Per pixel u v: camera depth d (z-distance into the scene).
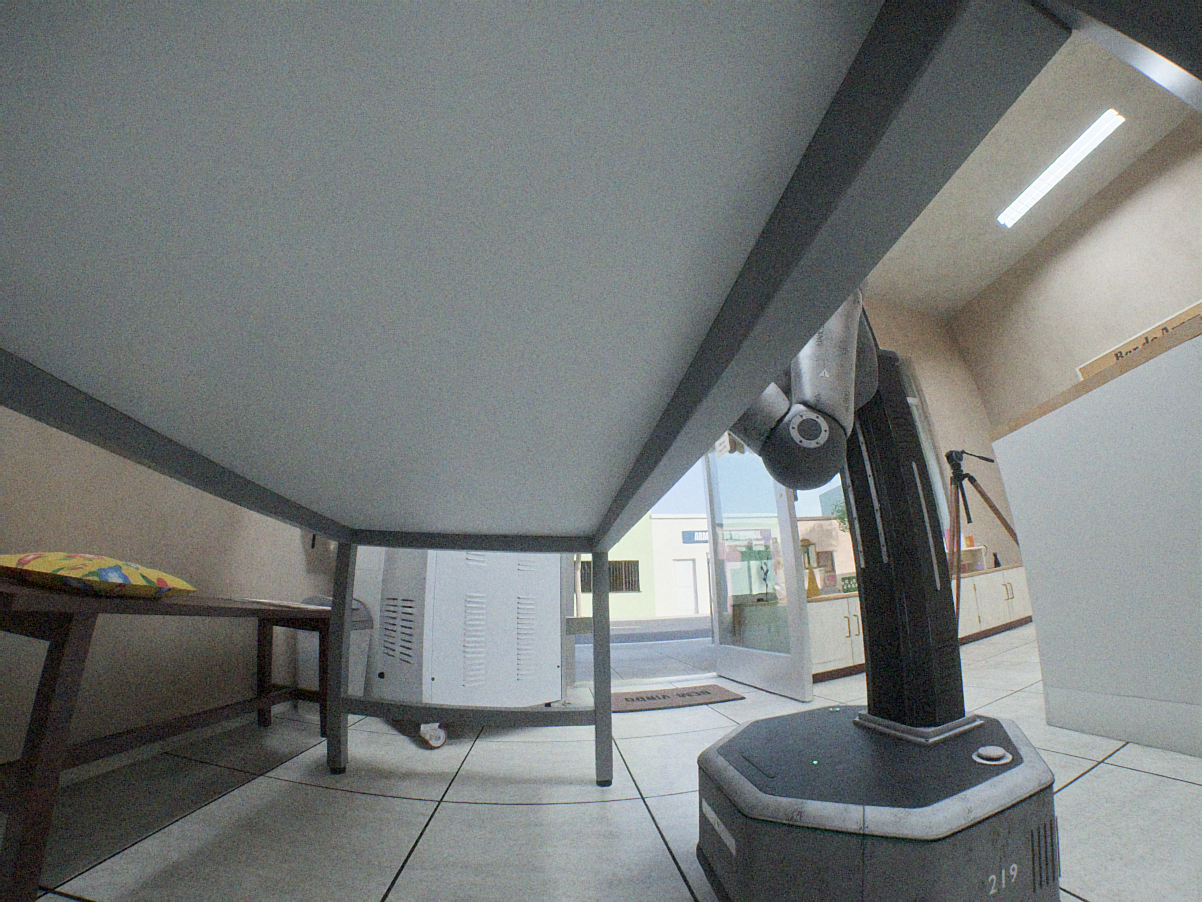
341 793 0.709
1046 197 2.243
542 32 0.107
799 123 0.138
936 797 0.286
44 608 0.300
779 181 0.168
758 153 0.155
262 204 0.156
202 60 0.088
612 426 0.447
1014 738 0.350
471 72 0.119
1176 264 1.610
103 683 0.543
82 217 0.127
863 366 0.560
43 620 0.337
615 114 0.141
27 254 0.133
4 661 0.363
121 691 0.583
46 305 0.172
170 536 0.796
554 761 1.073
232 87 0.101
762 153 0.155
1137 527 0.564
